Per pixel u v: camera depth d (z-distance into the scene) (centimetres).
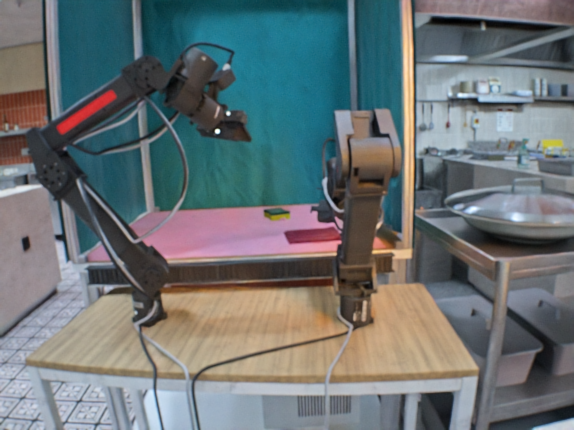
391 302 83.2
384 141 55.3
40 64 451.1
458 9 268.6
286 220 131.5
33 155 64.1
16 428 140.5
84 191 64.8
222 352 66.2
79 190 68.7
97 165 114.5
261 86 152.6
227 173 157.9
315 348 66.6
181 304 86.2
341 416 118.1
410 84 88.2
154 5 144.1
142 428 103.4
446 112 494.9
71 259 92.6
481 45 457.2
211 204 160.6
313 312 80.4
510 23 458.9
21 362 191.3
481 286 258.6
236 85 151.9
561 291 183.4
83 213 69.6
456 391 60.2
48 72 85.8
